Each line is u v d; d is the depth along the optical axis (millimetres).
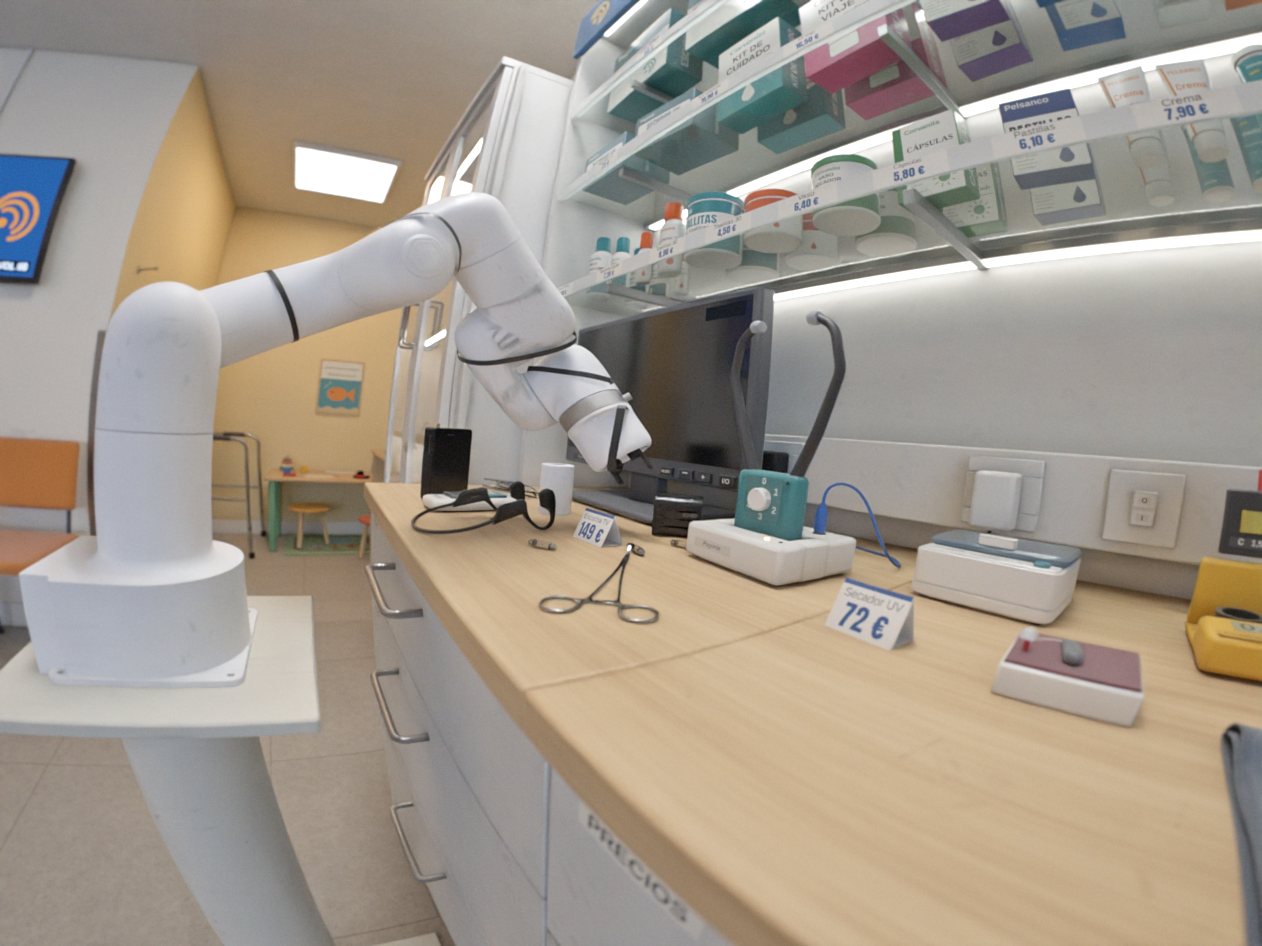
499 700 225
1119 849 75
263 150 2035
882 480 553
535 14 1258
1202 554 266
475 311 485
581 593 345
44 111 928
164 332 222
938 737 161
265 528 3015
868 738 166
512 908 255
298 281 393
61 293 1137
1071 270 403
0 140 850
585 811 178
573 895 183
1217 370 285
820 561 402
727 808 127
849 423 642
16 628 1020
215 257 2551
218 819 219
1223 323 277
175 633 217
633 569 420
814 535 435
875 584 397
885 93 496
